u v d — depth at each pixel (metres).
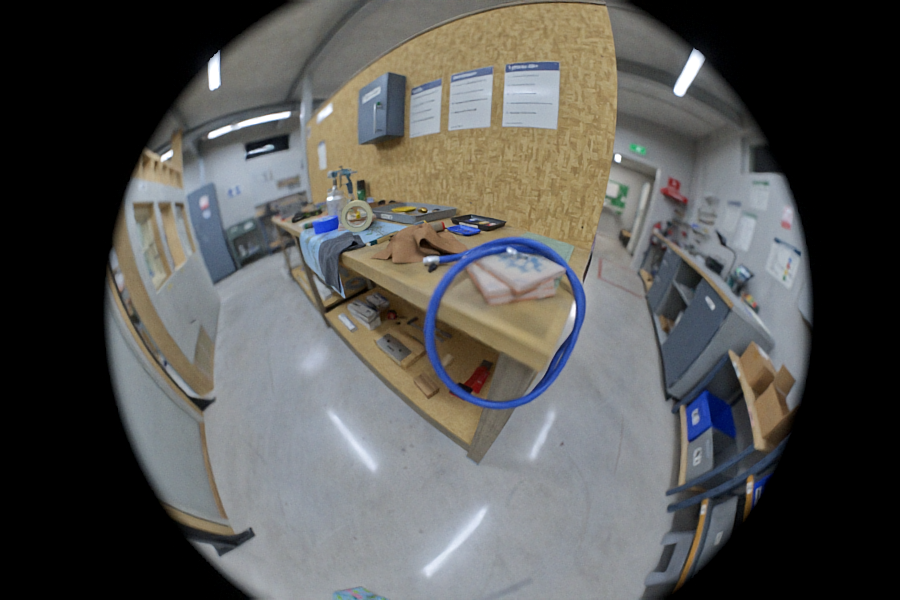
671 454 0.619
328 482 0.628
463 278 0.381
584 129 0.400
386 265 0.419
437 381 1.003
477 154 0.667
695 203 1.356
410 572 0.349
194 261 0.997
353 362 1.242
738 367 0.357
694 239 1.459
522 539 0.484
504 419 0.437
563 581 0.254
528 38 0.244
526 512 0.591
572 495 0.622
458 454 0.837
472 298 0.328
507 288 0.305
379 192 1.122
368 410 0.987
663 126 1.299
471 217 0.811
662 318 1.533
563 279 0.405
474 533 0.525
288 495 0.499
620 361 1.297
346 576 0.258
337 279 0.533
